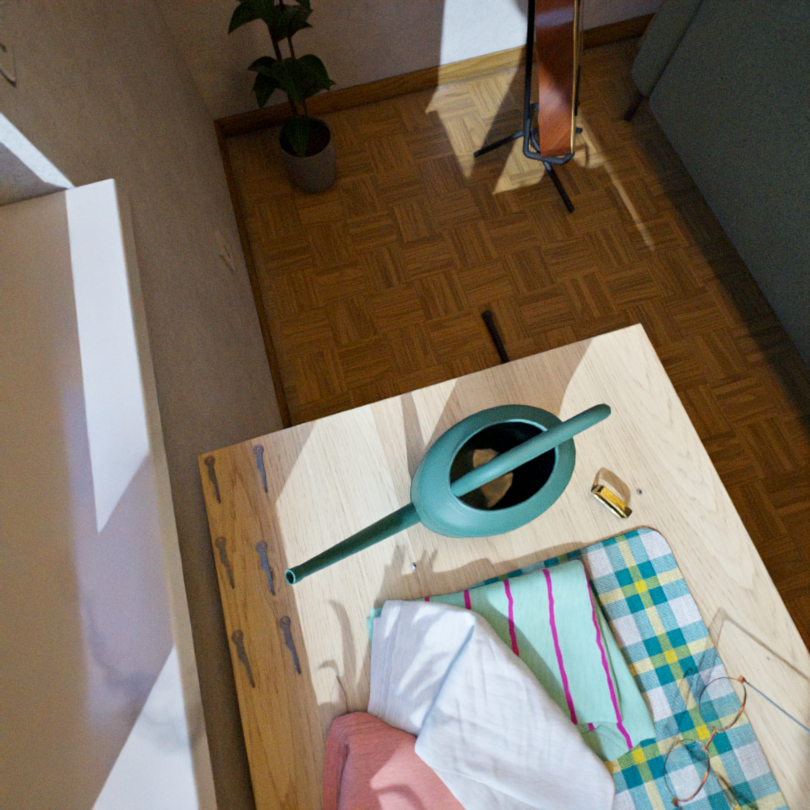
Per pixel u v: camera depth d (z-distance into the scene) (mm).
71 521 394
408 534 473
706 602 450
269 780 411
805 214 1056
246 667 437
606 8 1587
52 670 360
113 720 349
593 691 416
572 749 392
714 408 1288
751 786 402
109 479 405
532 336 1362
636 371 523
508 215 1493
